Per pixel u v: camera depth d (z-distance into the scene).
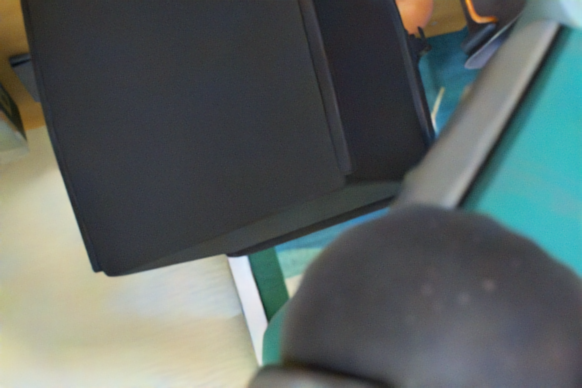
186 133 0.318
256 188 0.296
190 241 0.328
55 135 0.392
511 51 0.051
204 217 0.319
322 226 0.439
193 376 0.729
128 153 0.347
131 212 0.350
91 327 0.719
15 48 0.497
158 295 0.739
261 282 0.749
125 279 0.736
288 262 0.760
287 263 0.759
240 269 0.738
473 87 0.053
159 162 0.332
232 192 0.305
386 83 0.342
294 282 0.756
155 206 0.338
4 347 0.697
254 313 0.731
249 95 0.293
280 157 0.285
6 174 0.735
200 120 0.312
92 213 0.374
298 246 0.766
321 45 0.269
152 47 0.328
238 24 0.294
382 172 0.307
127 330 0.726
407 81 0.381
